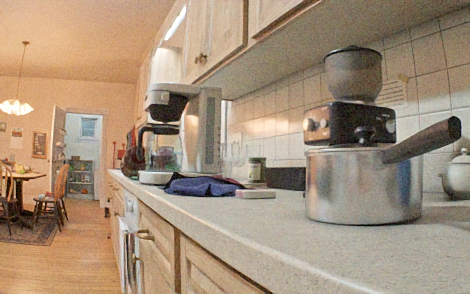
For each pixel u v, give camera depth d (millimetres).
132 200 1295
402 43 811
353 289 156
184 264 559
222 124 2008
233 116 1883
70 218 4806
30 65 5049
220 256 330
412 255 195
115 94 6636
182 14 2188
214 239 347
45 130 5928
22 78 5742
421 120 753
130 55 4933
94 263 2678
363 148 331
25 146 5708
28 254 2556
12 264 2175
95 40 4201
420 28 746
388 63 865
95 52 4696
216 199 640
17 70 5261
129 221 1440
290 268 213
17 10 2957
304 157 1240
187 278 548
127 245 1343
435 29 698
